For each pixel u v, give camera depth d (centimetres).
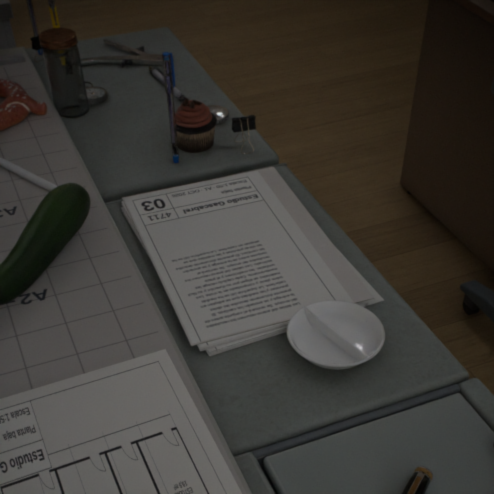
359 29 401.9
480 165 244.2
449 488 65.2
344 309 79.7
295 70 368.7
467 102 241.9
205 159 105.2
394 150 313.5
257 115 336.9
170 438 66.5
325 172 302.2
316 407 72.0
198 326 79.0
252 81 360.9
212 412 71.7
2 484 63.3
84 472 64.0
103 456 65.2
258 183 98.8
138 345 75.2
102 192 99.5
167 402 69.6
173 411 68.8
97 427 67.6
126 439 66.5
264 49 386.3
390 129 326.1
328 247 88.6
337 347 76.6
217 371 75.6
